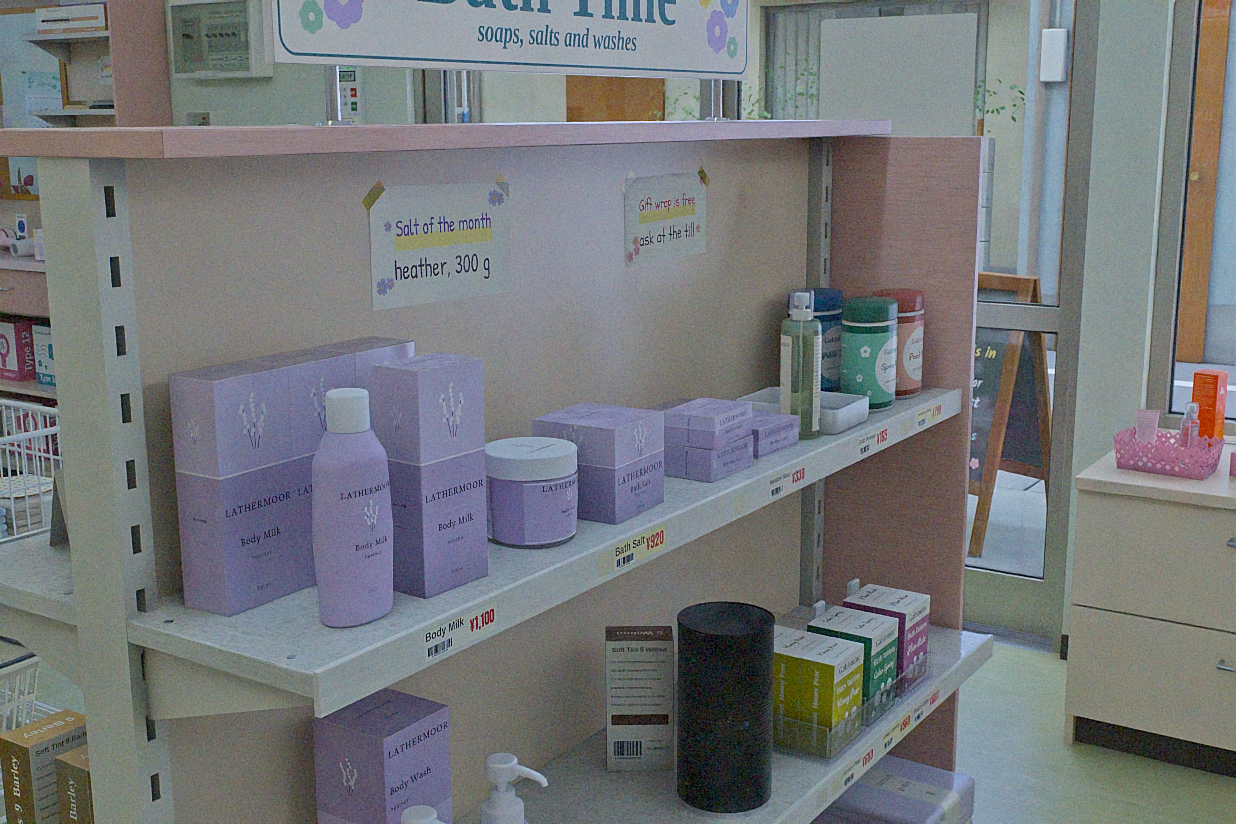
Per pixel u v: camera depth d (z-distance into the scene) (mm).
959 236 1898
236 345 1151
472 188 1374
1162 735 2964
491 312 1420
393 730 1191
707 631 1518
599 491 1305
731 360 1843
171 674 1064
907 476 2000
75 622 1100
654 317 1676
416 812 1067
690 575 1815
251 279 1156
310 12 1181
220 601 1068
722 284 1802
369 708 1236
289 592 1117
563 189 1498
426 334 1342
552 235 1491
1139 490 2843
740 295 1844
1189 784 2871
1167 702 2906
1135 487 2846
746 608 1509
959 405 1927
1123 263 3290
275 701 1003
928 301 1938
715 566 1868
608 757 1563
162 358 1091
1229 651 2819
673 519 1322
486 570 1159
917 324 1858
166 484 1107
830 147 1967
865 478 2037
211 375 1054
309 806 1280
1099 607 2950
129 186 1049
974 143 1865
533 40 1432
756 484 1454
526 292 1464
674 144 1671
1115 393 3352
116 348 1029
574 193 1515
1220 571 2802
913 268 1942
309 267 1208
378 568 1051
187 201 1095
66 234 1021
